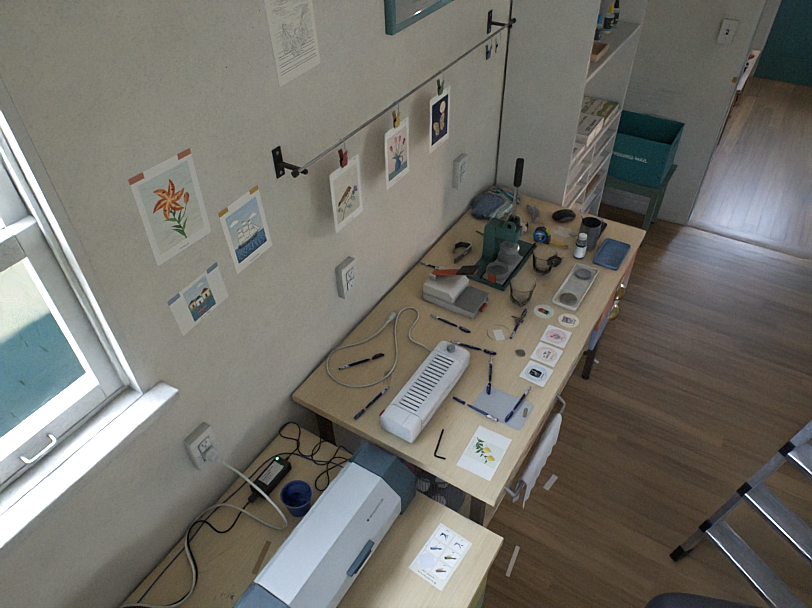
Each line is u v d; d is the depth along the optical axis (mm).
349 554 1469
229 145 1293
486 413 1777
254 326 1593
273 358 1722
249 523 1659
